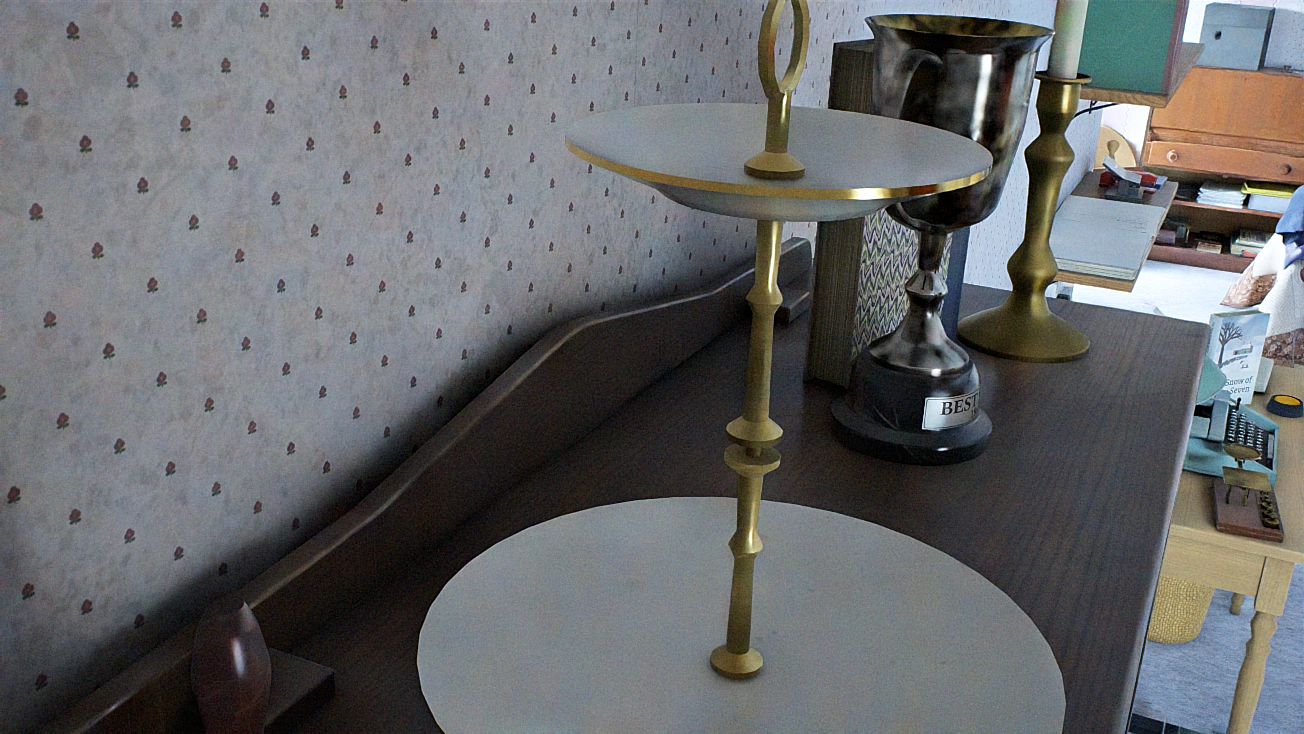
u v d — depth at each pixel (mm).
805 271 1148
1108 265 2438
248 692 362
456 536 672
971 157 461
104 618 513
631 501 649
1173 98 6661
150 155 489
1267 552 2430
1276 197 6589
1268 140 6482
